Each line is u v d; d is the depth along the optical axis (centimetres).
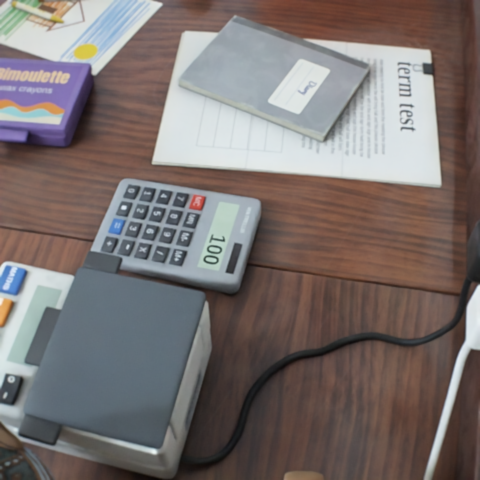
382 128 77.0
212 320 64.6
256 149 75.3
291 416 59.5
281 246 68.9
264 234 69.7
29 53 84.6
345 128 77.0
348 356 62.6
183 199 69.7
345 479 56.4
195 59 81.4
